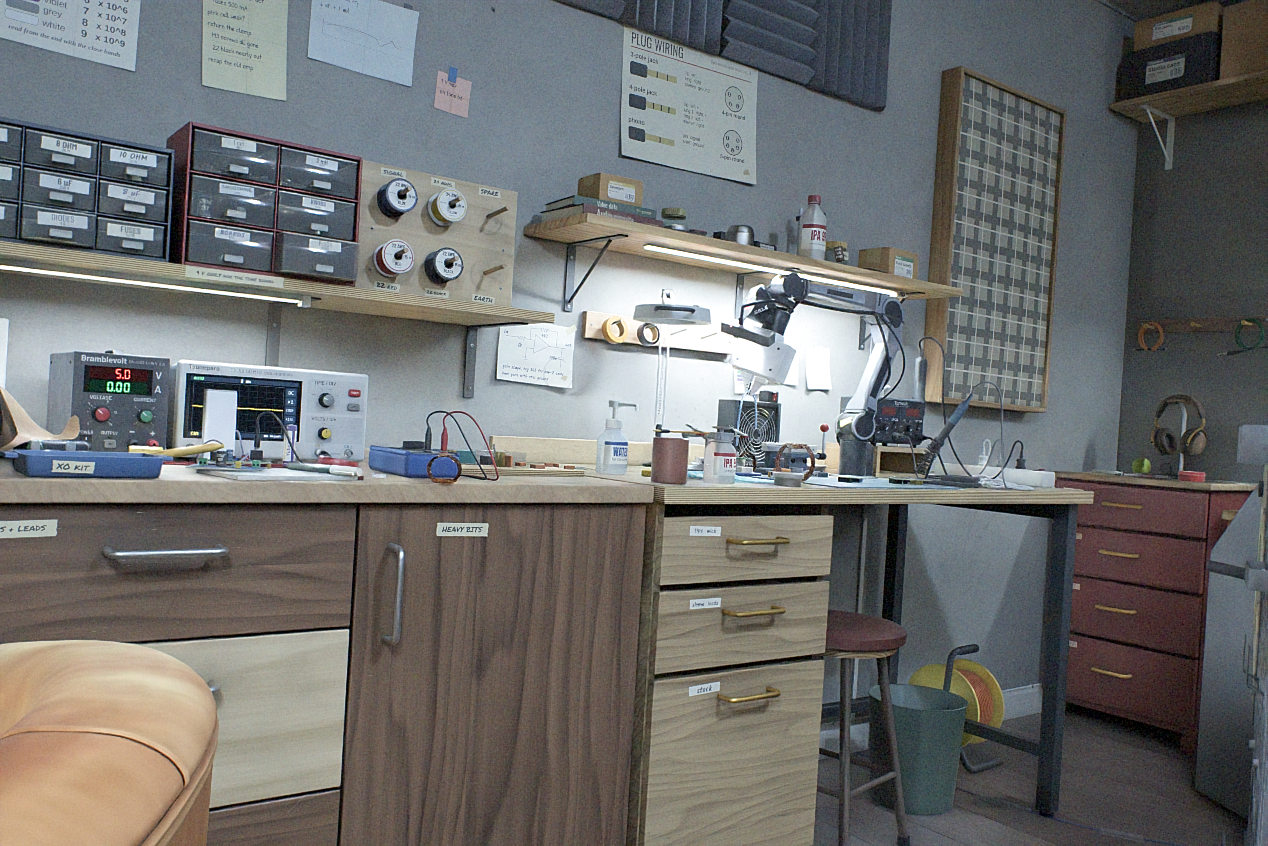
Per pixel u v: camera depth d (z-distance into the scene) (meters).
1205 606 3.107
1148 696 3.198
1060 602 2.514
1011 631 3.410
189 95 1.827
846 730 2.143
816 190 2.776
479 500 1.509
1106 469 3.722
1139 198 3.737
